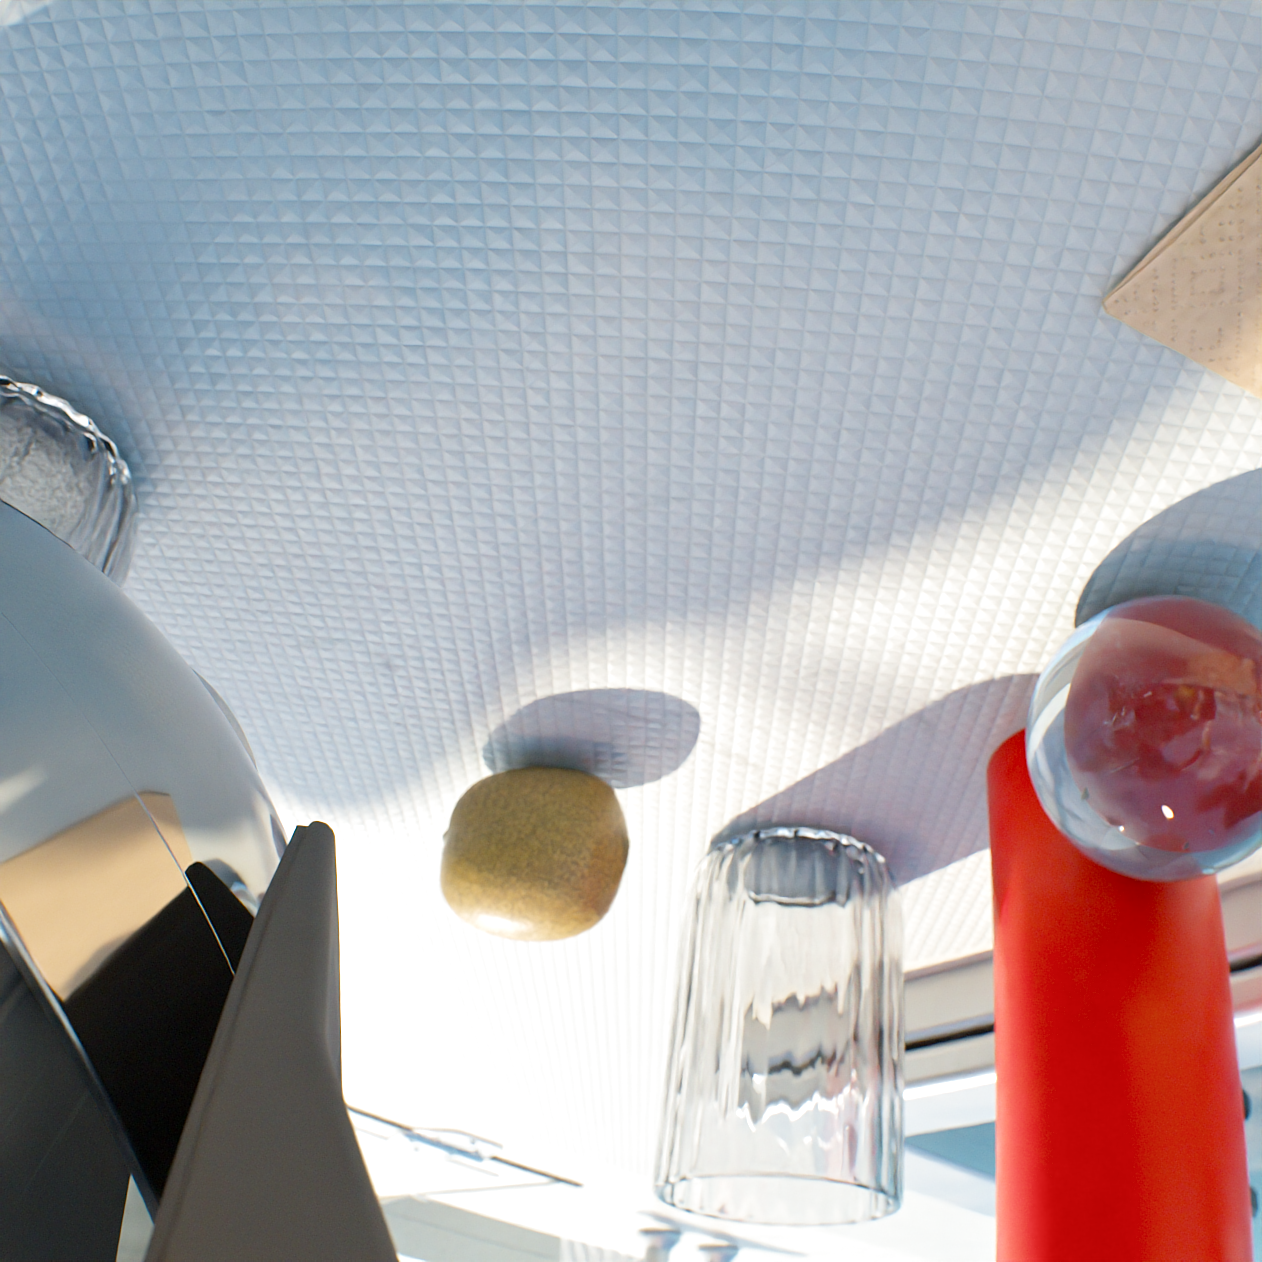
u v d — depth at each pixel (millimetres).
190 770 104
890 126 180
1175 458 226
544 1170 750
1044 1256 227
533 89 183
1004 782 301
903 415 227
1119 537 245
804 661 291
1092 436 224
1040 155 180
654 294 212
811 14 167
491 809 321
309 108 189
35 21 178
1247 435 218
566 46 176
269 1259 61
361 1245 62
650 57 176
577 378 230
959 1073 402
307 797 376
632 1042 522
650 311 215
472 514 264
